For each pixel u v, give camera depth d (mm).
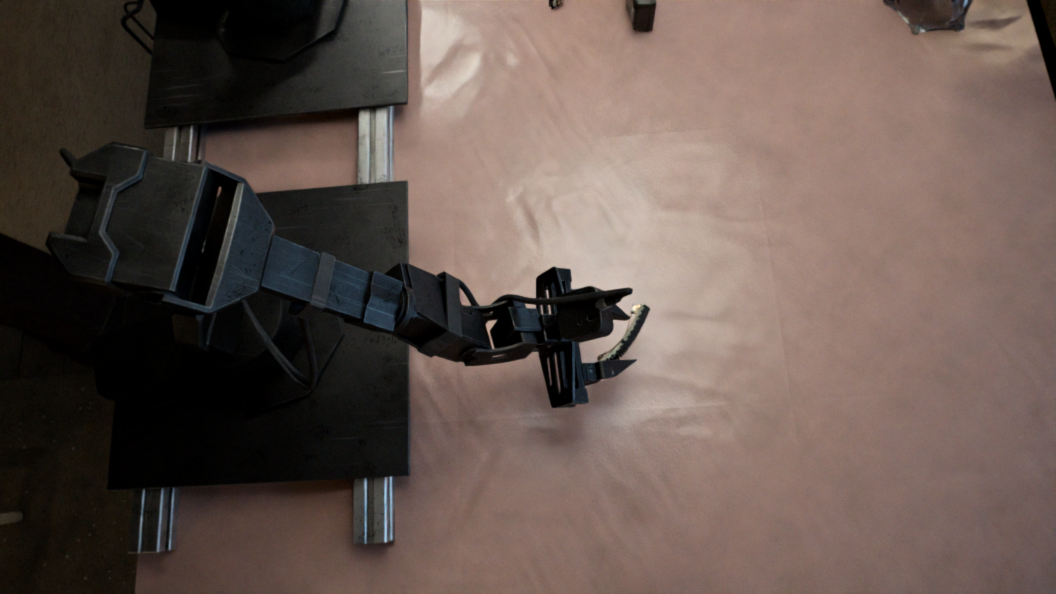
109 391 809
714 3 995
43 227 1336
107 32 1584
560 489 839
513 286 909
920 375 840
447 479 852
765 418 842
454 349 666
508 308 695
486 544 829
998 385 830
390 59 958
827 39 967
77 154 1451
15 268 1250
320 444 828
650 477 834
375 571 830
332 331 854
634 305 890
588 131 958
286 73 965
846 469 819
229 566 845
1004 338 844
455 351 670
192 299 485
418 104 989
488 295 908
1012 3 960
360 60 962
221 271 477
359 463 819
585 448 849
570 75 983
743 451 834
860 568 791
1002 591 773
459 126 975
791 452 829
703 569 803
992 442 814
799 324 868
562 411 863
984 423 820
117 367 816
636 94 967
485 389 877
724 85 960
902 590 781
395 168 966
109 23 1594
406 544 836
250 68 972
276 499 861
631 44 988
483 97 984
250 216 495
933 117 925
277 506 859
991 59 940
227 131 1002
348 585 829
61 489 1809
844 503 810
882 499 808
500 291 909
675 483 830
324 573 834
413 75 1002
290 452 829
